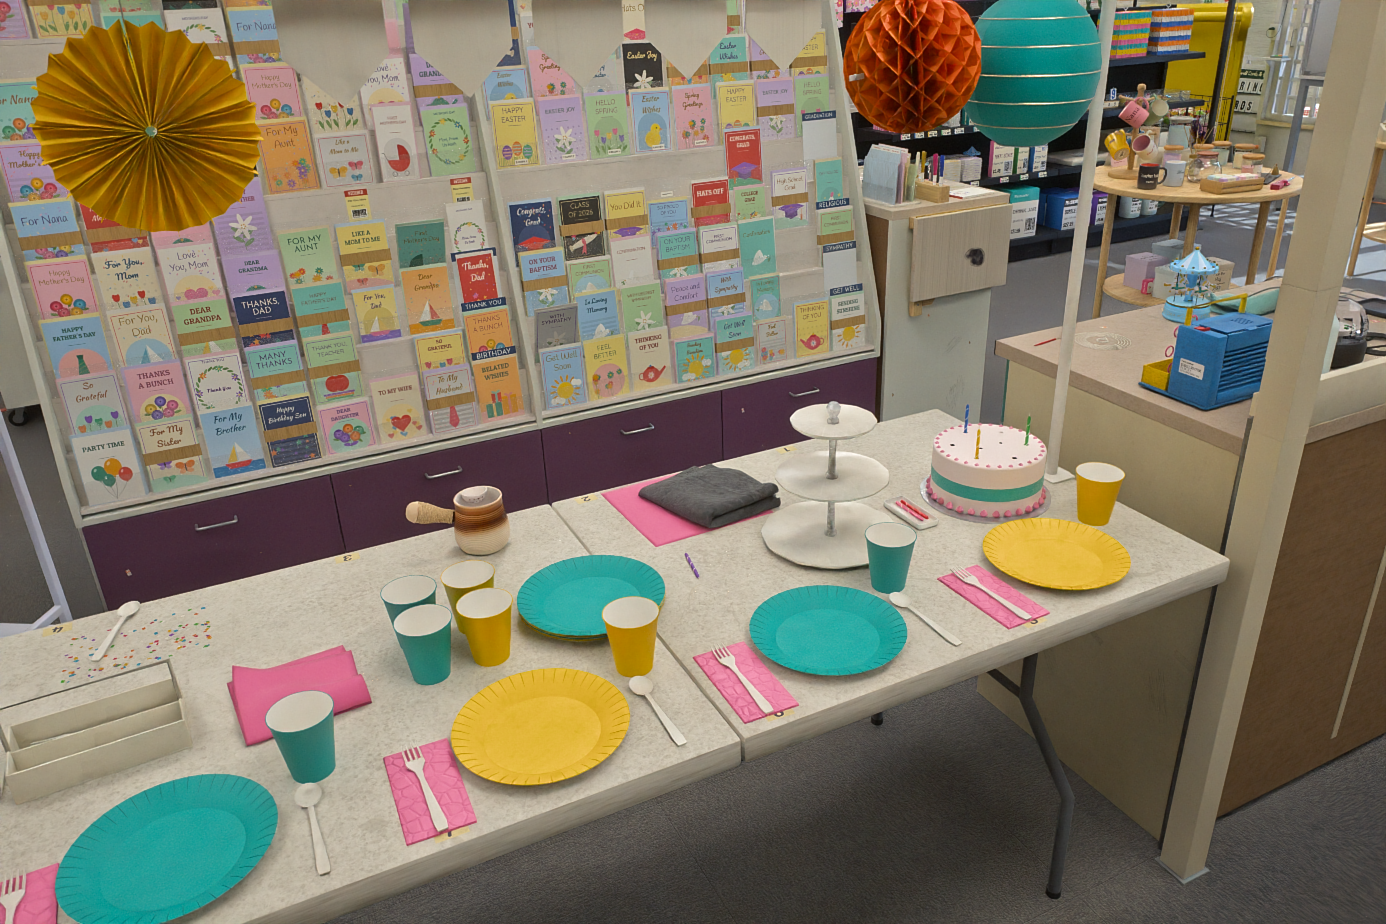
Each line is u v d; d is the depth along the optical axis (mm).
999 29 1568
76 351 2558
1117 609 1589
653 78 3149
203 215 1197
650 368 3198
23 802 1261
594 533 1829
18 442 4202
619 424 3171
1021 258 6255
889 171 3375
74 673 1501
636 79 3126
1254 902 1959
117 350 2598
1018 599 1589
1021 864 2061
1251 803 2189
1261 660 1974
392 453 2886
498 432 2999
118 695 1380
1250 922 1919
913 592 1622
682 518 1869
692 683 1433
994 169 5955
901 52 1479
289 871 1150
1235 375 1825
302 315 2753
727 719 1367
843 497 1665
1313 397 1604
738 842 2138
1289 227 6806
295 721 1298
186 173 1181
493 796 1246
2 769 1311
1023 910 1960
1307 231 1502
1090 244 6470
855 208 3443
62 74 1086
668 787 1296
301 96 2742
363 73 1211
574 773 1251
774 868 2072
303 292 2738
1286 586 1916
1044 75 1551
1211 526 1817
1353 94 1403
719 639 1525
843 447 2125
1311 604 1982
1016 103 1581
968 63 1506
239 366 2697
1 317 4153
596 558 1696
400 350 2880
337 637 1562
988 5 8319
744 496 1859
